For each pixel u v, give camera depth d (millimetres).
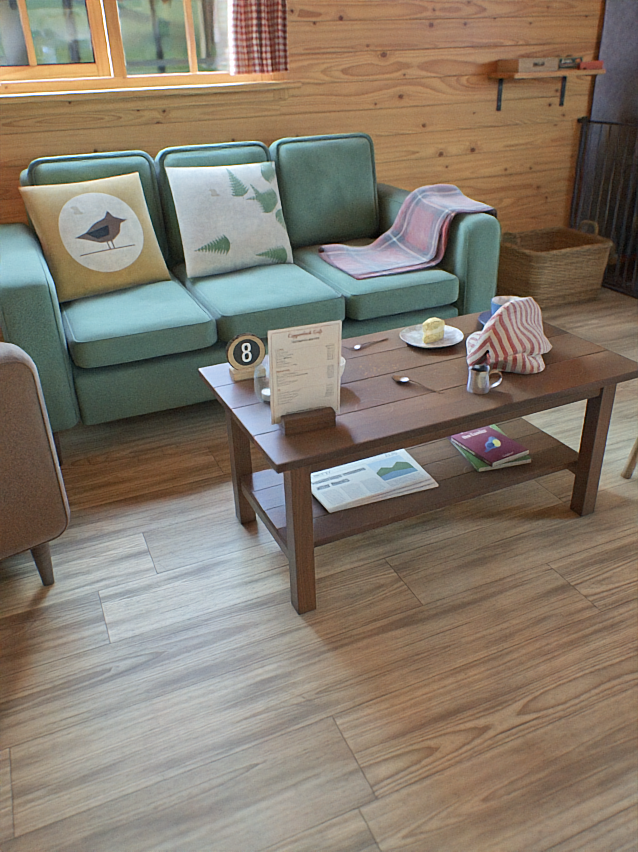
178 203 2438
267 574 1712
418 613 1578
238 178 2485
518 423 2035
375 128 3072
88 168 2393
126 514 1954
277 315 2193
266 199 2510
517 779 1215
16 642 1538
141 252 2364
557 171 3542
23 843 1143
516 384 1612
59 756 1283
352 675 1428
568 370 1671
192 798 1203
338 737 1300
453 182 3334
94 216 2301
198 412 2495
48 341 1959
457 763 1246
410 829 1144
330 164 2696
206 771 1247
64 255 2245
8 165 2577
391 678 1418
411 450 1919
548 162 3499
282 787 1216
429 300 2395
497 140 3334
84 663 1478
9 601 1655
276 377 1387
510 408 1533
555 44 3249
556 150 3488
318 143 2680
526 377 1644
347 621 1563
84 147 2652
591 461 1798
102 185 2340
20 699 1400
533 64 3056
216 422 2423
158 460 2209
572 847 1110
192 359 2176
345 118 3001
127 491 2057
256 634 1537
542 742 1278
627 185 3720
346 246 2601
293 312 2210
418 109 3114
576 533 1816
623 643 1481
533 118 3362
